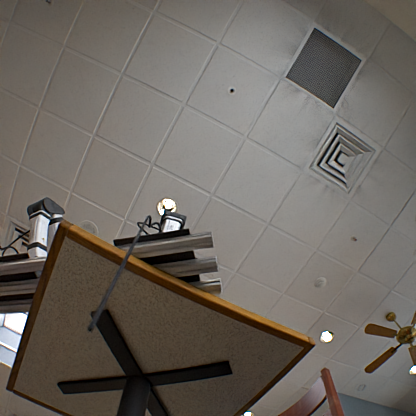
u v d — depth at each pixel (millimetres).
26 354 784
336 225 2824
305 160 2613
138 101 2437
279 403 3738
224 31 2250
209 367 764
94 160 2605
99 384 796
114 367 791
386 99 2413
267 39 2265
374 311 3199
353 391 3699
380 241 2888
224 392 826
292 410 1028
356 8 2157
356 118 2478
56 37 2231
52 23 2189
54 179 2660
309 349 765
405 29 2164
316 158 2607
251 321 726
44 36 2225
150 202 2740
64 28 2208
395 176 2655
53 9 2149
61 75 2343
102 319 708
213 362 779
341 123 2498
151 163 2625
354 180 2673
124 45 2274
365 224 2823
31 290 738
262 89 2408
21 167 2615
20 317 4087
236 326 734
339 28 2219
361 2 2137
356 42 2255
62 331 747
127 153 2593
